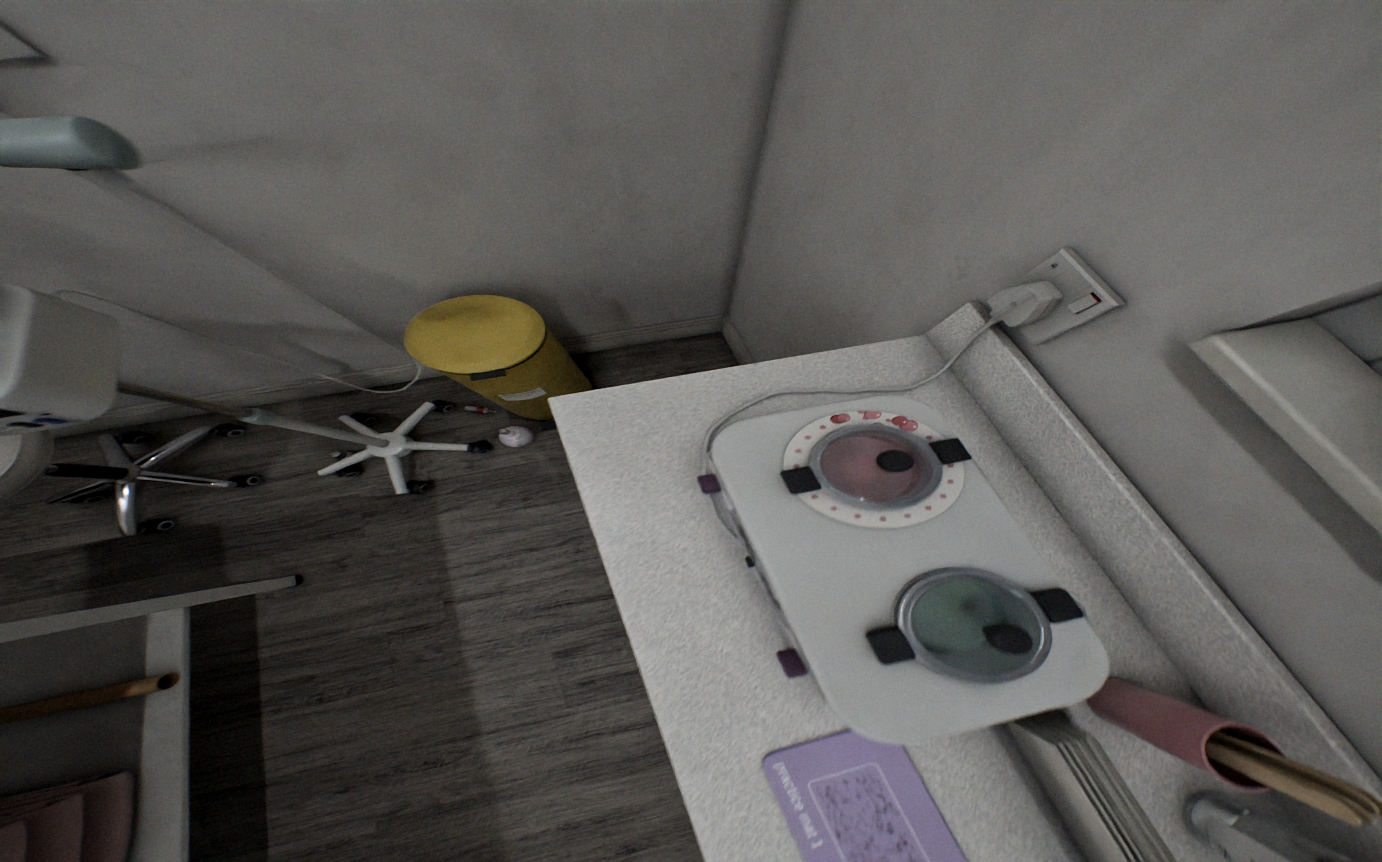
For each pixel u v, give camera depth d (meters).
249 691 1.108
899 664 0.318
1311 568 0.300
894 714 0.306
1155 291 0.320
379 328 1.128
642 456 0.483
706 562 0.440
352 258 0.861
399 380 1.437
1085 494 0.426
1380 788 0.306
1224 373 0.284
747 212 0.957
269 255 0.811
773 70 0.647
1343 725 0.319
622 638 1.170
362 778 1.043
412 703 1.104
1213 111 0.258
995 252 0.429
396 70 0.550
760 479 0.371
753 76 0.650
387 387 1.449
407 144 0.650
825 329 0.834
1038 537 0.456
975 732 0.388
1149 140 0.289
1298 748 0.339
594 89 0.623
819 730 0.387
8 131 0.292
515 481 1.332
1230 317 0.287
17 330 0.515
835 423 0.389
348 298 0.982
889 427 0.383
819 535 0.353
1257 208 0.257
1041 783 0.364
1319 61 0.218
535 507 1.302
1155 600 0.401
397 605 1.191
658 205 0.881
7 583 1.195
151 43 0.478
